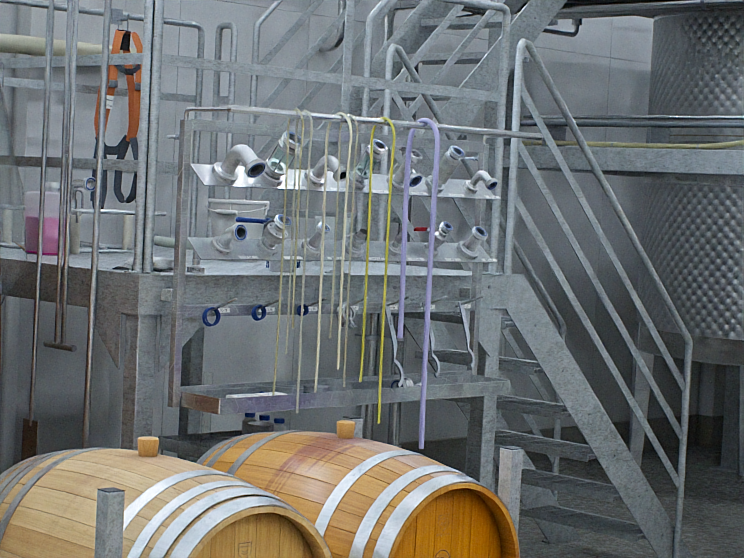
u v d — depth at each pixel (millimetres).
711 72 9567
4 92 8430
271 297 6313
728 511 10064
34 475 4752
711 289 9571
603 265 11854
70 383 8667
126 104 8946
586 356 11795
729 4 8729
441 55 8897
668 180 9846
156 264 6069
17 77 8441
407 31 9246
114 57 6051
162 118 9116
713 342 9565
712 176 9563
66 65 6178
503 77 7154
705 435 12720
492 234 7193
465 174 10805
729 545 9048
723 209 9519
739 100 9454
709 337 9581
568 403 7689
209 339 9450
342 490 4899
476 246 6798
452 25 9307
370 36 7934
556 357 7606
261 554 4436
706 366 12724
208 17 9283
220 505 4330
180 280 5894
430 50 10504
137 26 8959
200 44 8644
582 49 11525
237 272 6338
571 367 7686
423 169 8292
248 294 6234
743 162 8497
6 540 4621
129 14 8193
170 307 5989
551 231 11436
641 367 8017
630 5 9177
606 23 11684
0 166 8444
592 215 7679
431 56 8950
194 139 8673
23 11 8402
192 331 6065
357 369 10264
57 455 4864
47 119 6295
